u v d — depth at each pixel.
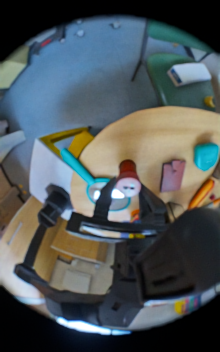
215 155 0.133
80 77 0.541
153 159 0.195
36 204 1.040
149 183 0.231
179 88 0.235
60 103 0.698
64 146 0.978
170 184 0.215
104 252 1.078
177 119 0.139
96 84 0.594
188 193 0.238
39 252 0.749
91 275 0.786
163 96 0.282
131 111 0.724
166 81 0.232
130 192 0.155
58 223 1.399
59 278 0.661
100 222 0.089
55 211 0.343
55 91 0.610
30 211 0.898
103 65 0.464
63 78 0.527
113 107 0.719
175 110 0.130
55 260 0.948
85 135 0.685
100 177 0.237
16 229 0.570
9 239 0.399
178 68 0.137
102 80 0.568
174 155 0.182
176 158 0.185
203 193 0.198
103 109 0.737
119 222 0.097
